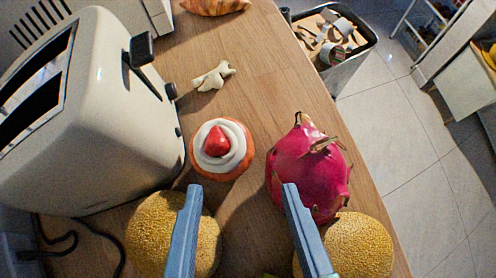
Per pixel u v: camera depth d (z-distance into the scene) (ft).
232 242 0.849
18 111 0.337
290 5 5.108
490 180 3.961
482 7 2.301
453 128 4.329
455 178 3.921
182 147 0.887
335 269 0.642
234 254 0.831
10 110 0.315
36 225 0.690
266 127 1.028
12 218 0.506
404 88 4.540
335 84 3.341
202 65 1.116
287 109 1.066
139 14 0.907
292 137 0.770
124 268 0.739
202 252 0.662
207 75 1.041
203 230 0.701
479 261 3.254
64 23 0.432
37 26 0.530
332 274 0.361
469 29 2.771
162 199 0.721
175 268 0.339
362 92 4.394
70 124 0.337
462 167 4.020
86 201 0.598
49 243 0.660
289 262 0.837
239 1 1.201
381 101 4.365
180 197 0.758
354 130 4.100
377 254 0.669
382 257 0.670
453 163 4.035
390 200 3.699
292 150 0.723
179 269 0.339
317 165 0.689
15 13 0.361
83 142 0.375
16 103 0.325
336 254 0.668
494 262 3.212
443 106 4.501
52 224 0.726
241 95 1.073
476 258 3.286
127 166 0.556
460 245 3.411
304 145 0.724
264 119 1.041
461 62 3.289
